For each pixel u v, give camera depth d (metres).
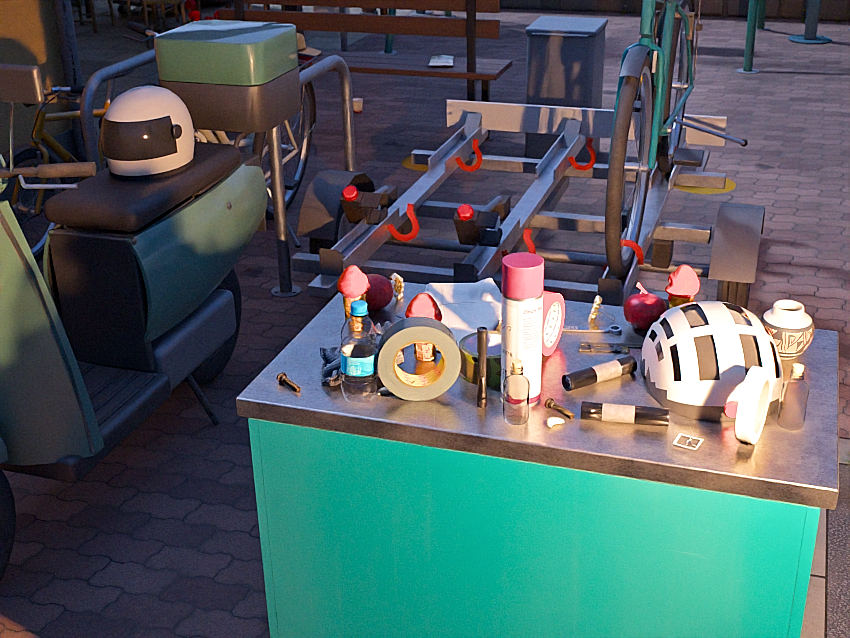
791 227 4.940
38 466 2.775
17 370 2.602
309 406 1.771
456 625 1.854
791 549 1.595
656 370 1.759
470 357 1.809
